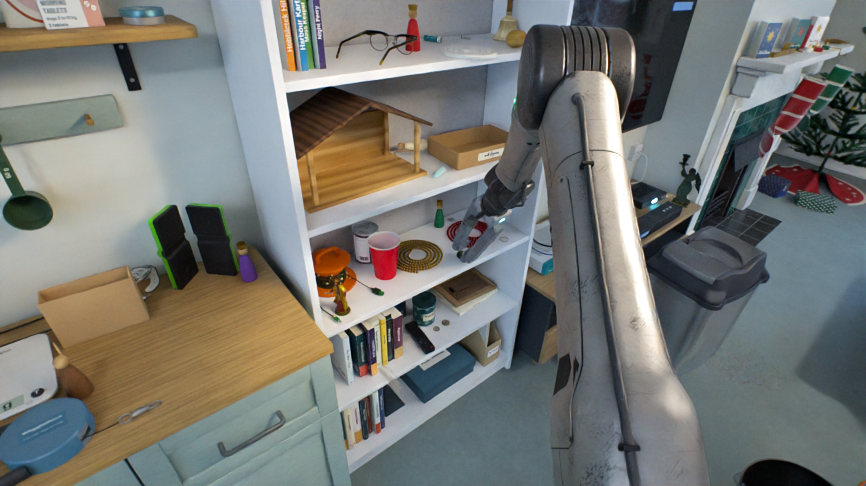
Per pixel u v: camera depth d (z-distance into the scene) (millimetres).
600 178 414
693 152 2221
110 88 817
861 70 3603
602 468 303
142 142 890
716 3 1931
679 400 317
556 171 445
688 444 304
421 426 1621
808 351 2019
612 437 306
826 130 3387
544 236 1816
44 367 759
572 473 323
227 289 982
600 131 436
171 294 960
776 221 3065
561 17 1132
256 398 799
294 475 987
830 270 2587
